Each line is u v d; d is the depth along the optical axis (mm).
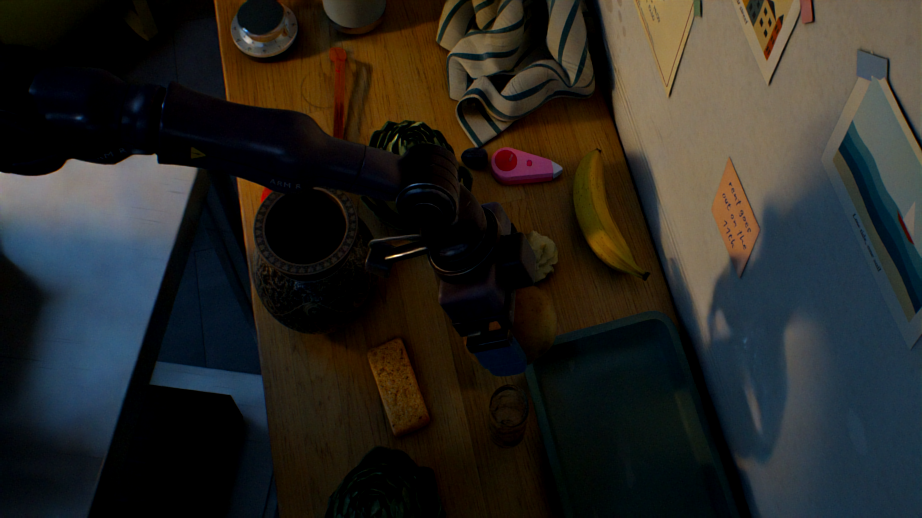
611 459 971
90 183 1051
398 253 828
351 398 965
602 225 1057
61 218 1027
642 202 1123
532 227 1087
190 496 1520
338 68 1130
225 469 1622
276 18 1118
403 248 828
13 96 637
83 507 898
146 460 1536
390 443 950
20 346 958
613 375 1014
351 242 893
